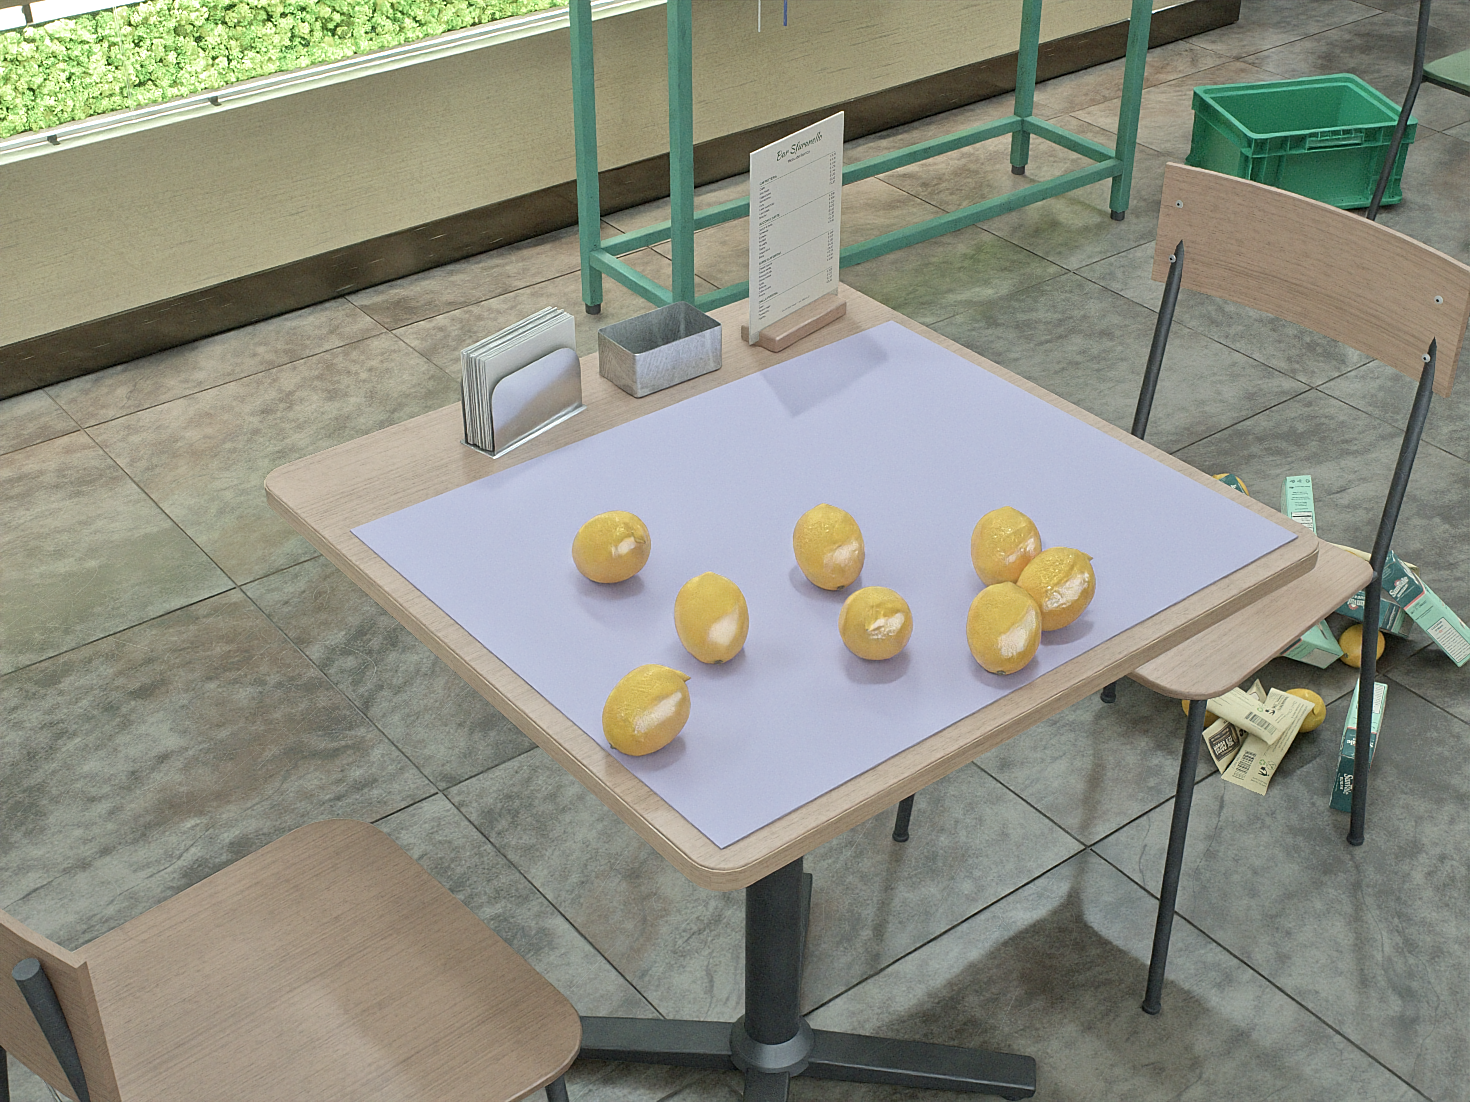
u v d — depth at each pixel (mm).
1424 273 2142
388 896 1813
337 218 3787
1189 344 3677
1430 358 2163
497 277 3907
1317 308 2280
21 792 2618
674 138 3329
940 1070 2172
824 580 1669
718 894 2459
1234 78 4832
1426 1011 2300
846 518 1675
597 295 3754
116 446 3362
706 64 4233
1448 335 2135
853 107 4445
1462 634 2790
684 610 1583
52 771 2653
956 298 3834
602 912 2433
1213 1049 2251
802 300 2098
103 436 3390
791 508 1803
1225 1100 2190
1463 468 3310
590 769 1501
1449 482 3273
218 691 2799
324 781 2637
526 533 1767
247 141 3673
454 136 3916
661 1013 2296
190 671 2838
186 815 2580
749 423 1931
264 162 3700
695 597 1581
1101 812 2588
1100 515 1794
